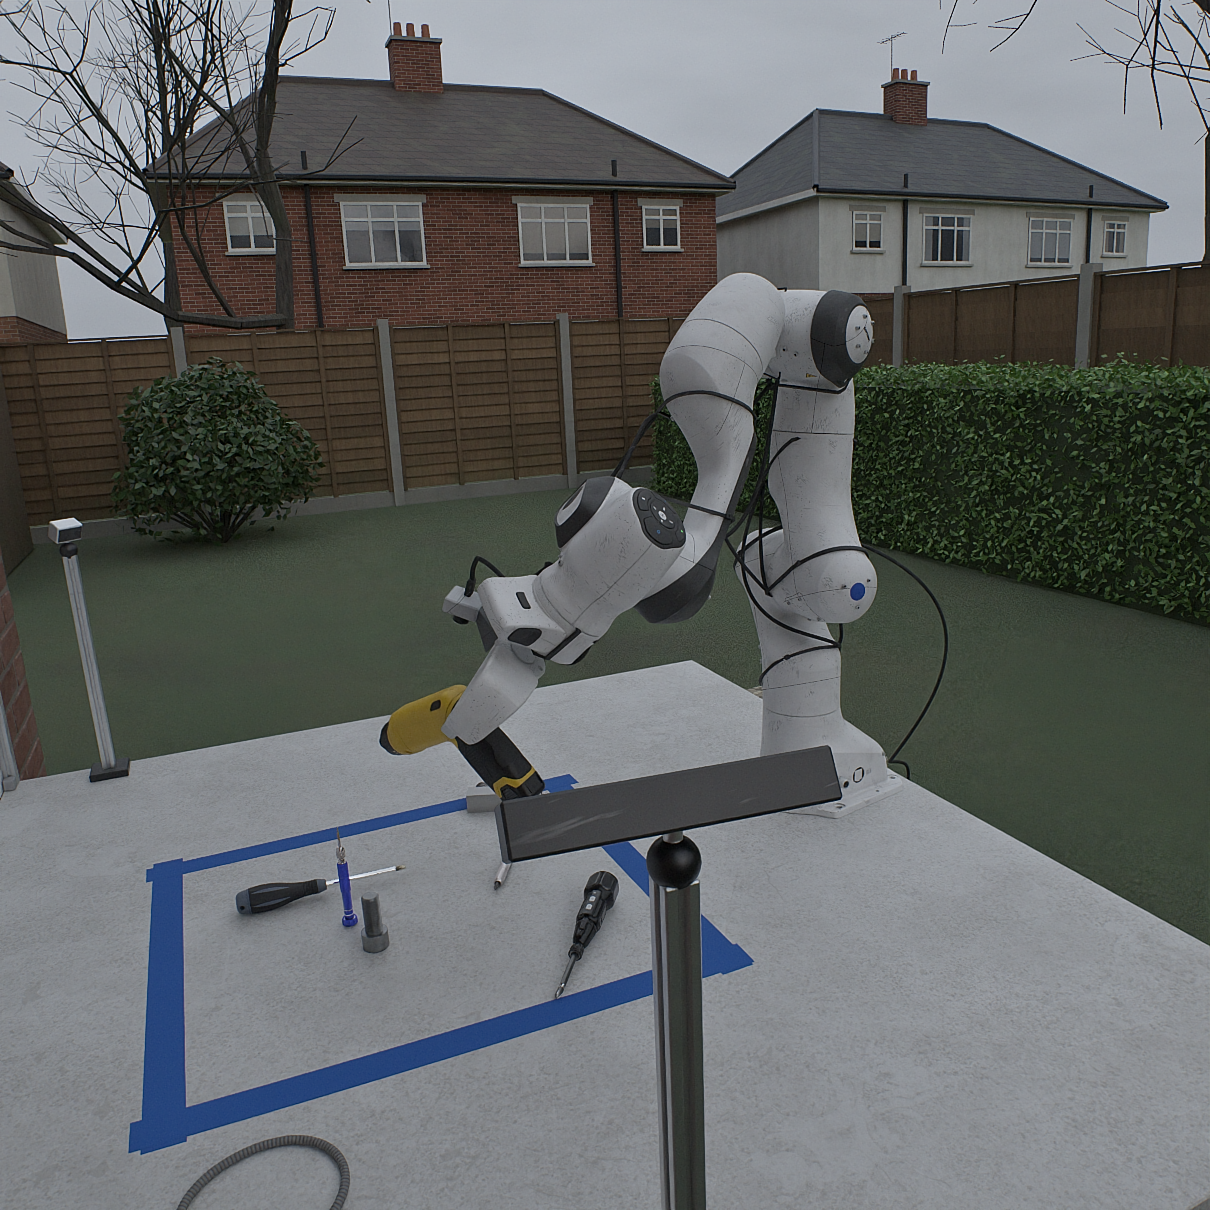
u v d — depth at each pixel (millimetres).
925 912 1093
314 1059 901
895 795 1386
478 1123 815
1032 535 5475
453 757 1599
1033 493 5425
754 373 1065
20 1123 826
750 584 1358
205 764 1614
